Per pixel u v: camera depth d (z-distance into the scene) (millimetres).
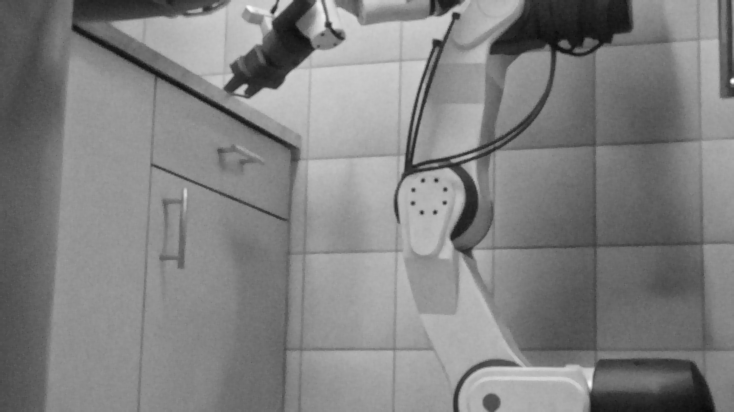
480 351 2197
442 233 2199
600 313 2590
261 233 2664
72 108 2021
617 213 2612
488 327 2199
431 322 2229
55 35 748
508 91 2725
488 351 2193
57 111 748
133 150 2192
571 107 2677
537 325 2626
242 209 2583
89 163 2062
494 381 2131
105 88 2114
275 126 2717
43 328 728
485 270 2679
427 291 2222
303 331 2783
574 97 2678
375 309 2740
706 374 2507
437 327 2224
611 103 2651
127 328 2155
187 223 2364
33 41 733
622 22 2244
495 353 2189
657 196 2592
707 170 2569
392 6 2535
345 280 2772
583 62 2684
